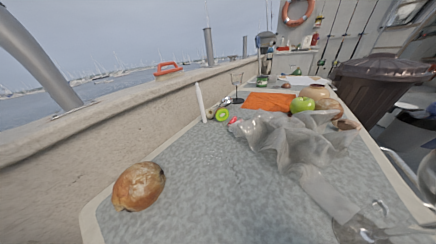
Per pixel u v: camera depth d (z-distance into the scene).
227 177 0.218
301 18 1.911
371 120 0.732
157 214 0.174
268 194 0.181
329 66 2.138
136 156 0.380
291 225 0.142
